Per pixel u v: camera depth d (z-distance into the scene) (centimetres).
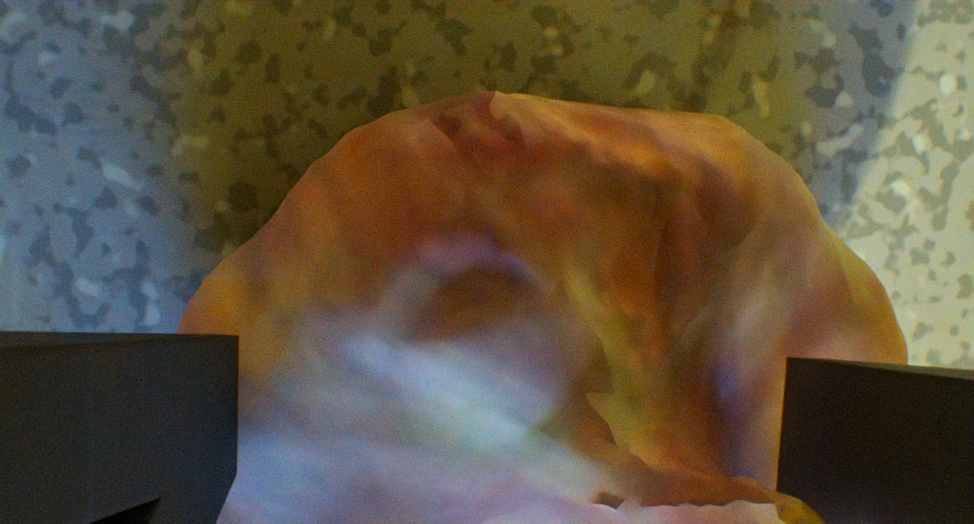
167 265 14.5
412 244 11.4
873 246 15.7
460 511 11.3
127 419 9.3
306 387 11.6
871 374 9.8
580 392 11.0
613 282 11.4
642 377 11.0
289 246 12.0
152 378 9.7
